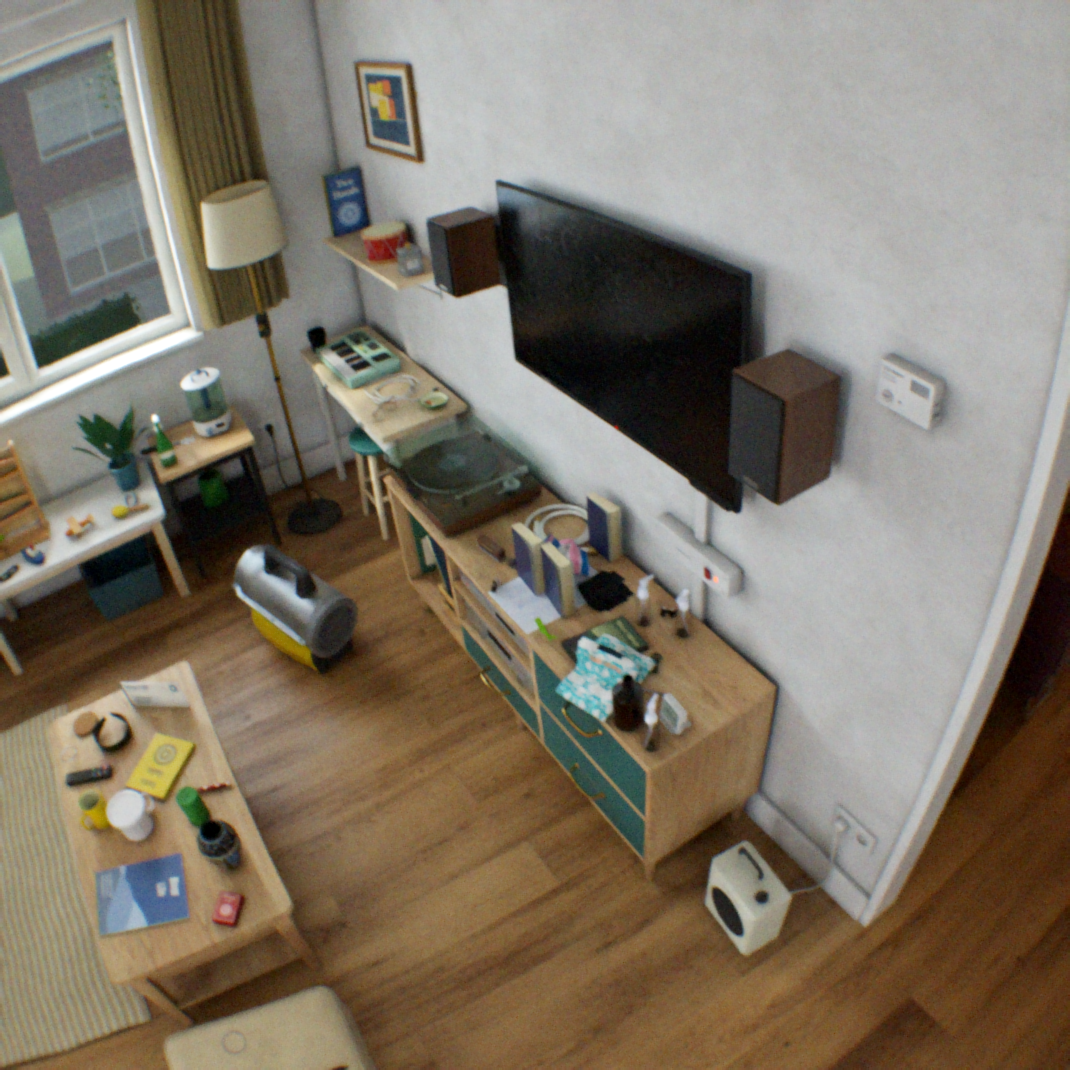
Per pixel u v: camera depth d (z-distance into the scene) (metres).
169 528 3.840
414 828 2.540
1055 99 0.876
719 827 2.445
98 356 3.375
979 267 1.138
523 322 2.394
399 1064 1.904
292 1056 1.618
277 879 1.941
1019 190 1.007
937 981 1.902
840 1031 1.848
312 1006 1.723
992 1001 1.803
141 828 2.011
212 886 1.922
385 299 3.563
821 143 1.307
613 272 1.909
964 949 1.961
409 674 3.070
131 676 3.143
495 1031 1.979
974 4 0.906
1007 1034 1.706
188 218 3.094
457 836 2.508
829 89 1.232
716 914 2.162
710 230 1.666
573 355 2.224
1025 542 1.243
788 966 2.039
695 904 2.244
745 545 2.009
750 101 1.401
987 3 0.886
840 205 1.338
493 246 2.409
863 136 1.221
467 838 2.500
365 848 2.488
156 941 1.781
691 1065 1.843
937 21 0.979
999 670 1.492
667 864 2.363
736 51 1.366
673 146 1.644
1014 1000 1.784
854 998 1.920
